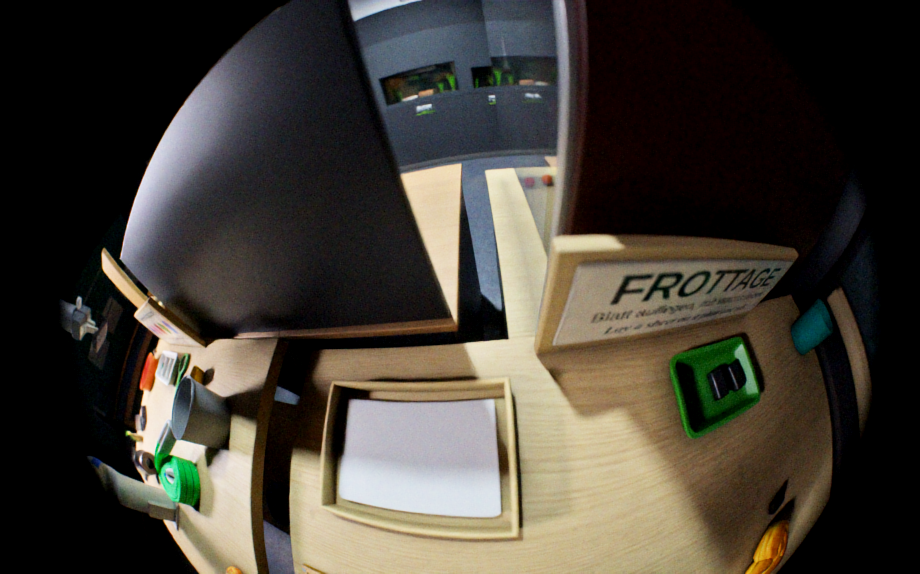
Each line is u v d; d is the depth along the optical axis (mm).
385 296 311
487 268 1361
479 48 1314
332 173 162
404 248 243
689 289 199
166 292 256
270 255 230
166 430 150
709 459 179
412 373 340
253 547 119
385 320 363
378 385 299
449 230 489
